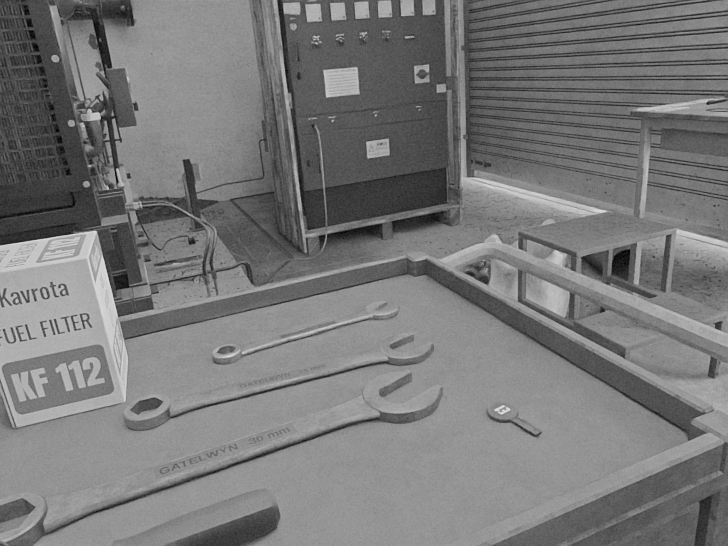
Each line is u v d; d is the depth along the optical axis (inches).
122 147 189.44
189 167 132.27
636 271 91.36
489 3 179.92
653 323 21.97
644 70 133.60
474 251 31.22
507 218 156.50
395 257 30.13
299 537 14.13
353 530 14.20
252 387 20.40
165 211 186.87
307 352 23.14
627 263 113.09
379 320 25.40
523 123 176.96
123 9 165.96
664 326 21.54
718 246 123.37
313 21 126.17
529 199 173.68
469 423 17.88
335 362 21.58
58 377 19.62
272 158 148.54
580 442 16.61
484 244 31.36
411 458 16.55
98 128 81.62
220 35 191.31
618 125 143.67
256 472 16.53
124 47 181.47
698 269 112.46
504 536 12.46
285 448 17.46
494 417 17.85
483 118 195.52
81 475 17.05
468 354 21.93
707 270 111.63
